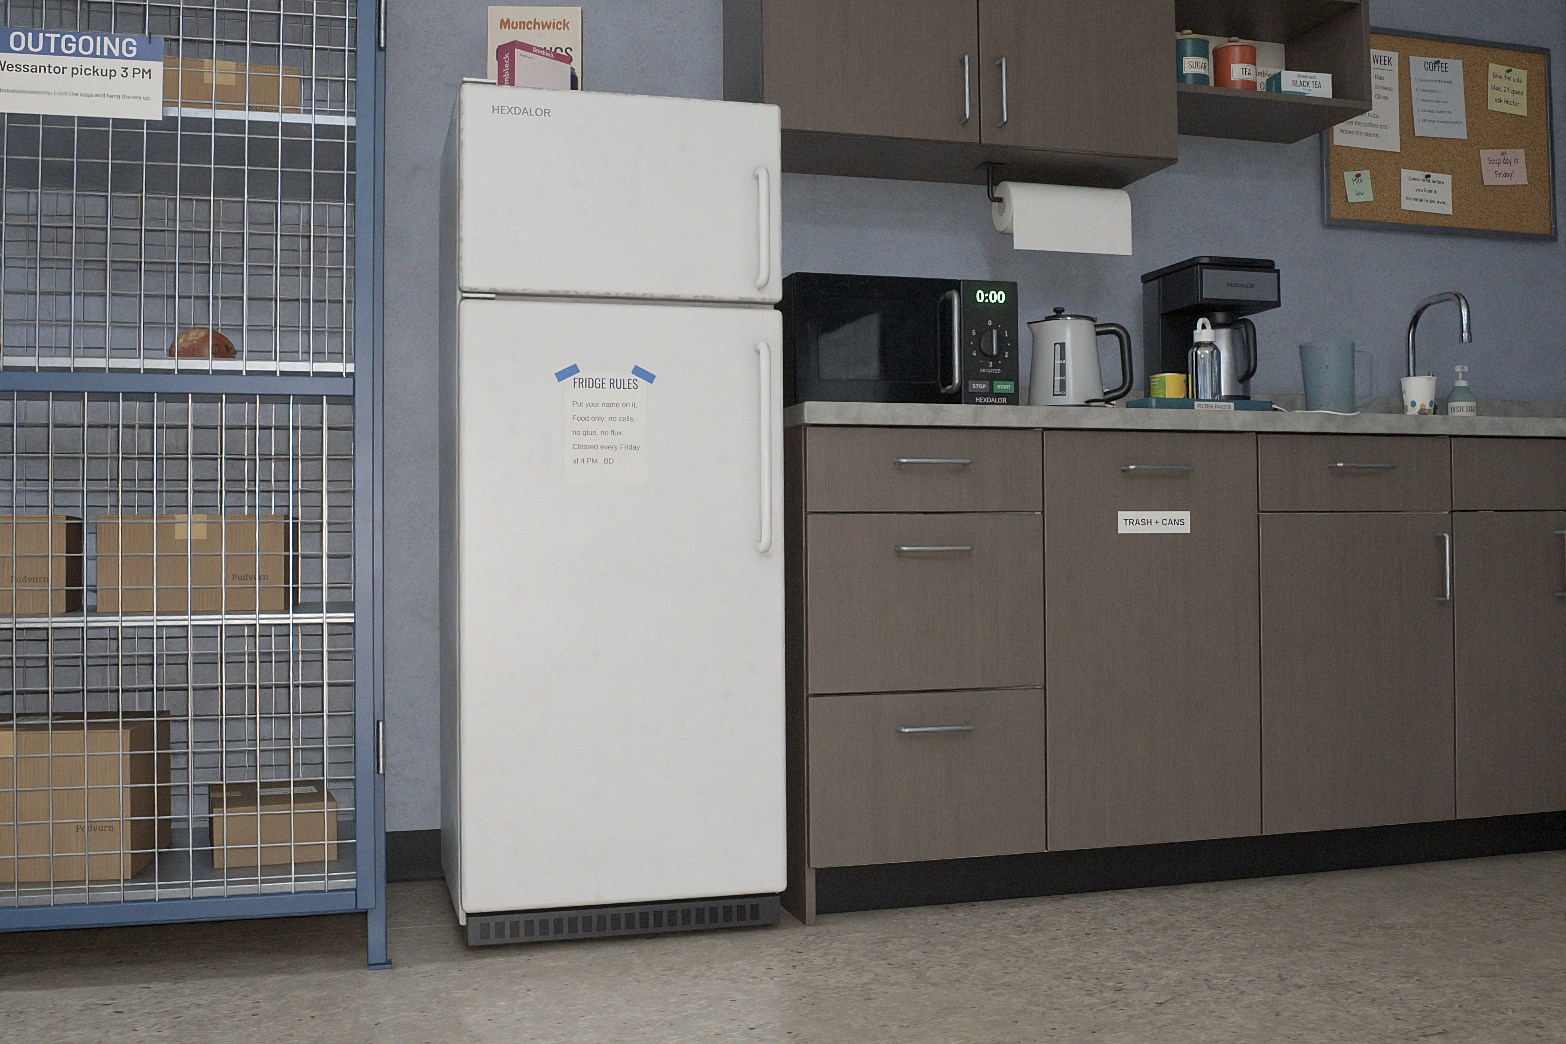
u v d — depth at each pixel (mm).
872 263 3347
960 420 2727
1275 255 3632
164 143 2545
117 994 2244
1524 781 3071
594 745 2536
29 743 2398
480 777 2483
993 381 2951
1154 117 3170
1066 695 2789
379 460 2420
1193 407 2960
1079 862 2893
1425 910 2705
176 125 2438
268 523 2552
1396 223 3702
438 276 3088
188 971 2373
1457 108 3769
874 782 2683
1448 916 2657
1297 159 3657
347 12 2406
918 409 2705
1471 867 3054
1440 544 3026
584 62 3182
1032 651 2773
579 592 2536
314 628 3004
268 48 2975
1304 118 3417
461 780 2481
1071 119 3116
